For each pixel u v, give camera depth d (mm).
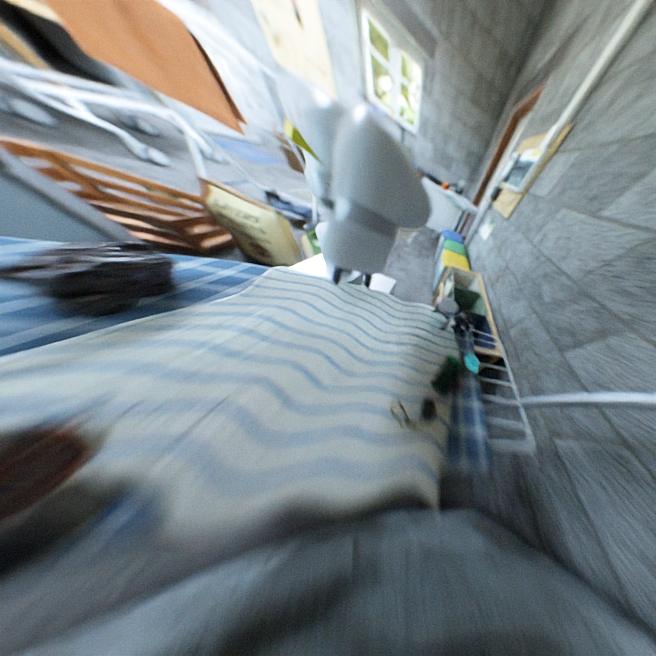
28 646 611
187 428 258
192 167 1882
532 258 933
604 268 596
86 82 1725
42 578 642
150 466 242
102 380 276
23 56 1863
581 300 624
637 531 457
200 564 661
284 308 385
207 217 1239
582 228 719
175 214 1408
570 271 698
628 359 489
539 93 1727
